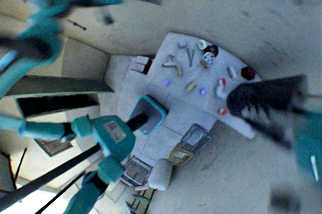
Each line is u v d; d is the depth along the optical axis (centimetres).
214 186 22.6
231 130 45.7
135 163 144.4
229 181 16.5
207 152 62.7
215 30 14.5
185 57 29.9
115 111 143.5
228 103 24.5
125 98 125.5
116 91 132.5
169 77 34.5
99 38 44.6
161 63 34.5
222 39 16.6
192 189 36.3
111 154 24.5
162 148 117.0
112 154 25.1
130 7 12.2
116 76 127.3
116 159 23.1
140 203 70.7
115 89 133.0
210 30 16.1
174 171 98.5
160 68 35.1
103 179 12.4
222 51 22.0
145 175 120.2
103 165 17.2
